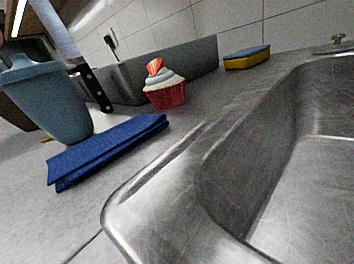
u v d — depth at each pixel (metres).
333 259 0.181
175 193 0.105
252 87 0.237
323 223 0.211
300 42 0.393
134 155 0.163
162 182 0.117
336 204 0.226
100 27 0.833
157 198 0.105
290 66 0.284
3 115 0.339
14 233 0.114
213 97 0.252
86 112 0.227
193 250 0.074
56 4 0.884
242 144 0.174
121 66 0.271
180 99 0.260
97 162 0.153
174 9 0.539
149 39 0.679
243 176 0.187
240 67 0.364
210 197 0.133
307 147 0.330
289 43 0.407
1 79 0.165
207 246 0.074
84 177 0.152
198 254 0.072
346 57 0.269
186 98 0.283
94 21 0.835
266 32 0.422
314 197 0.241
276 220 0.227
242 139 0.172
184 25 0.549
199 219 0.086
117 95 0.343
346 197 0.231
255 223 0.230
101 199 0.121
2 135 0.414
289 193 0.256
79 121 0.216
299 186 0.262
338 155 0.295
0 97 0.311
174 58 0.339
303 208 0.232
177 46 0.337
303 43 0.391
